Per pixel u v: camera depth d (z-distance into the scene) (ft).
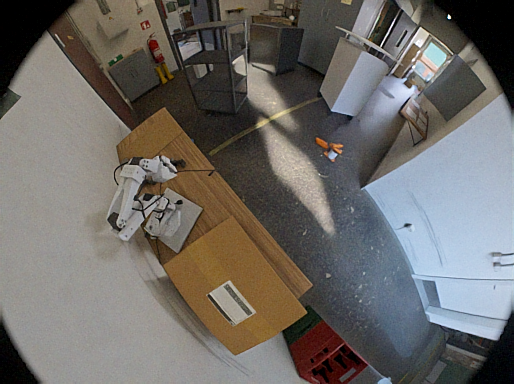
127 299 0.651
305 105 4.970
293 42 3.832
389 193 3.124
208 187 1.534
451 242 1.541
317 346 1.780
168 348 0.611
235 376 0.772
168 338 0.690
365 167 4.326
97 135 1.218
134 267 0.938
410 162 2.055
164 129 1.743
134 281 0.833
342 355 1.800
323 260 3.607
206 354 0.823
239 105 4.448
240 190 4.028
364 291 3.348
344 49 2.365
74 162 0.675
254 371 0.988
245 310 0.906
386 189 3.157
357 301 3.281
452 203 1.339
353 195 4.055
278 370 1.256
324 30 3.099
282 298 0.932
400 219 3.139
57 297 0.197
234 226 1.050
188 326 0.975
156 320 0.741
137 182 0.781
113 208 0.703
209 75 3.875
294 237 3.751
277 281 0.963
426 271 2.615
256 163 4.230
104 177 1.131
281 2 2.975
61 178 0.488
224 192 1.523
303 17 2.954
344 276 3.488
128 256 0.950
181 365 0.556
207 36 5.373
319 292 3.399
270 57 4.556
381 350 2.649
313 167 4.238
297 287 1.307
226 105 4.560
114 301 0.541
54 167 0.418
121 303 0.581
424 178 1.880
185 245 1.390
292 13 3.522
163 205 1.131
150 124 1.800
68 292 0.275
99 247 0.681
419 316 2.824
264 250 1.393
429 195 1.912
